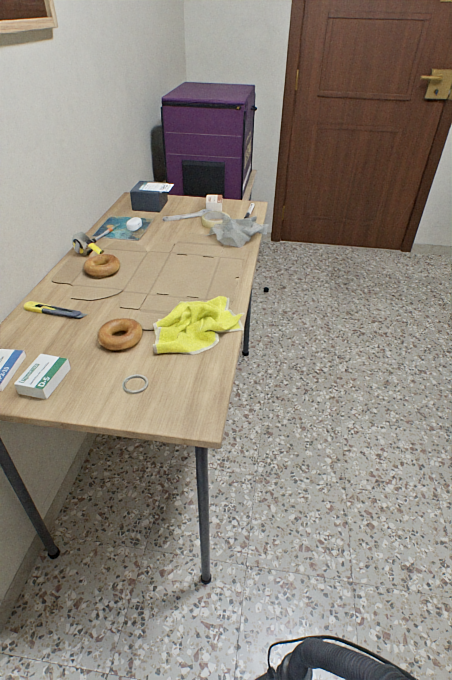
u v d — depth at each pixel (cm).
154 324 101.1
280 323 234.3
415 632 120.9
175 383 89.3
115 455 165.6
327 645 54.1
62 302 112.0
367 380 200.4
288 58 241.1
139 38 175.7
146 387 88.0
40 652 115.8
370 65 238.6
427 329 232.2
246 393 192.6
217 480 157.8
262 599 126.9
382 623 122.5
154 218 155.0
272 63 244.5
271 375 202.0
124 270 124.9
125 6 158.8
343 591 128.9
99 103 146.2
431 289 264.4
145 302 112.1
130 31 165.8
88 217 147.0
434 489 156.3
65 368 90.2
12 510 119.5
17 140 104.7
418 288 265.1
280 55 241.6
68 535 140.9
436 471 162.3
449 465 164.5
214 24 237.0
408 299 255.2
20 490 110.8
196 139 188.3
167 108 182.1
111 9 147.7
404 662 115.4
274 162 278.5
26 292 115.2
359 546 139.6
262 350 216.2
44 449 133.7
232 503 150.7
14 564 123.5
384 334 228.1
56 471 143.3
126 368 92.7
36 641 117.7
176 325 104.3
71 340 99.8
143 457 165.1
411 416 183.5
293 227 304.7
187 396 86.5
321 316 240.1
